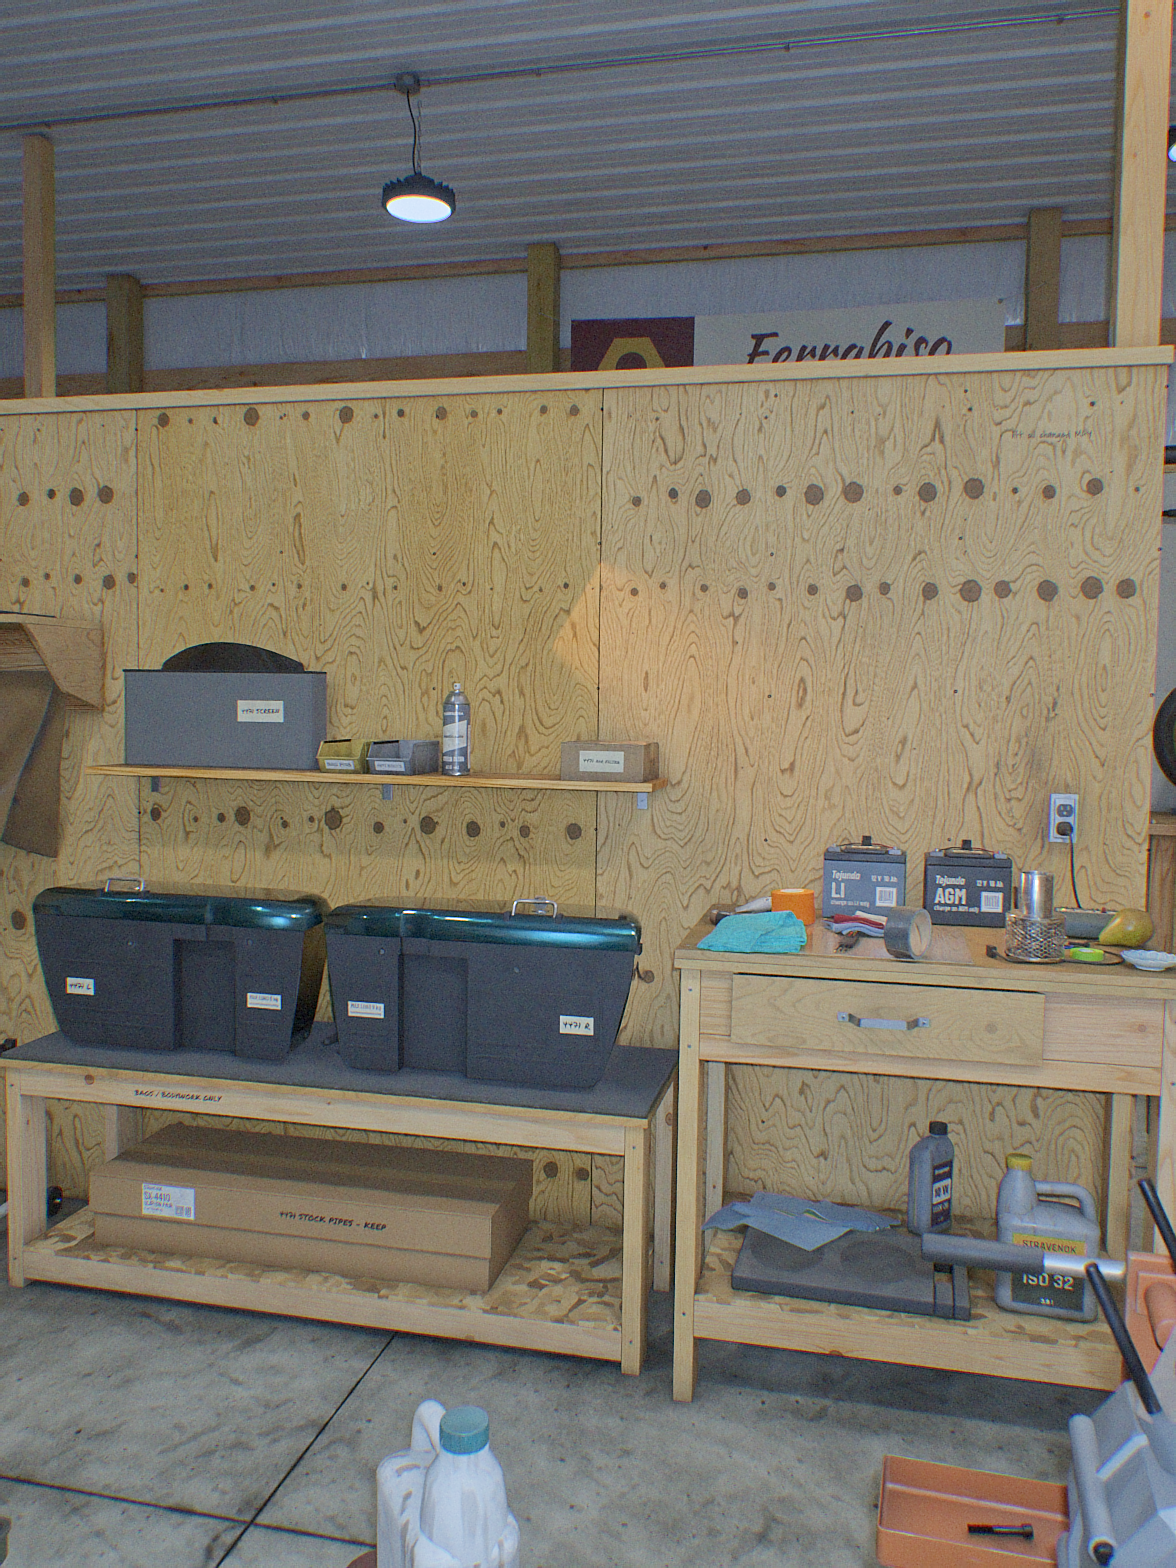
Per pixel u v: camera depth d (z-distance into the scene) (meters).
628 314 6.374
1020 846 2.727
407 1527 1.169
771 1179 2.896
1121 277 2.628
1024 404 2.674
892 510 2.749
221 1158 2.938
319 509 3.060
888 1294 2.351
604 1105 2.512
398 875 3.067
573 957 2.557
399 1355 2.580
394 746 3.002
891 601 2.760
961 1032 2.247
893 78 4.578
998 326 5.807
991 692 2.723
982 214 5.847
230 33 4.310
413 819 3.049
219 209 5.920
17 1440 2.265
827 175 5.416
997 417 2.688
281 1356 2.569
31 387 5.178
